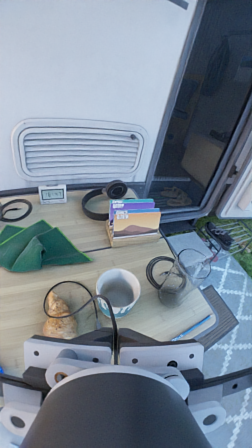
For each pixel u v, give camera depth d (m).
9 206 0.481
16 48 0.272
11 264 0.338
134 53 0.420
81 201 0.595
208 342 0.947
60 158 0.564
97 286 0.280
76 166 0.620
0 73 0.296
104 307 0.282
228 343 0.964
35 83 0.366
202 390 0.059
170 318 0.365
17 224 0.440
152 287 0.416
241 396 0.700
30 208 0.499
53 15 0.252
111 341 0.115
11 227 0.424
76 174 0.634
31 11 0.218
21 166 0.507
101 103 0.502
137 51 0.418
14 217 0.455
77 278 0.381
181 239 1.283
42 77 0.364
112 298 0.356
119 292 0.365
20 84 0.346
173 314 0.374
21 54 0.290
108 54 0.395
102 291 0.332
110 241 0.488
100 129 0.556
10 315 0.269
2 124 0.393
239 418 0.598
